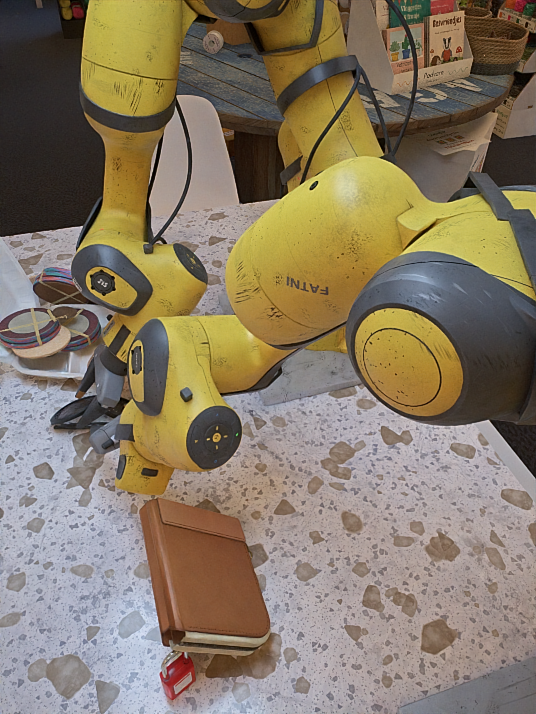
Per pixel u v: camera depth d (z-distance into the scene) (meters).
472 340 0.292
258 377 0.704
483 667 0.690
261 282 0.443
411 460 0.915
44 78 4.797
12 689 0.663
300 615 0.732
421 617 0.732
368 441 0.942
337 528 0.824
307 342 0.552
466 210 0.372
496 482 0.887
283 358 0.677
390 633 0.717
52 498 0.852
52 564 0.776
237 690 0.667
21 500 0.848
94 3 0.621
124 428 0.718
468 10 3.030
